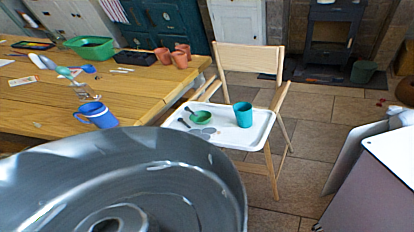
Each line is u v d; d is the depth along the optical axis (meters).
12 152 1.095
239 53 0.966
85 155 0.488
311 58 2.446
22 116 0.869
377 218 0.651
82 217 0.482
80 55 1.208
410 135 0.574
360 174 0.647
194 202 0.502
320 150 1.695
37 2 2.702
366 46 2.666
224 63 1.028
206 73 2.650
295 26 2.653
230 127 0.824
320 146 1.726
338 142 1.753
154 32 2.561
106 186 0.537
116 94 0.980
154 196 0.526
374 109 2.054
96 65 1.186
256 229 1.262
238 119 0.775
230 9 2.214
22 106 0.917
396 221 0.576
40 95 0.977
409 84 2.026
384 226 0.634
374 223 0.677
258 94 2.287
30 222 0.464
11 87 1.024
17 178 0.432
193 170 0.560
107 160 0.523
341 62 2.407
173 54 1.114
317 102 2.158
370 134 0.713
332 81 2.375
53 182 0.480
